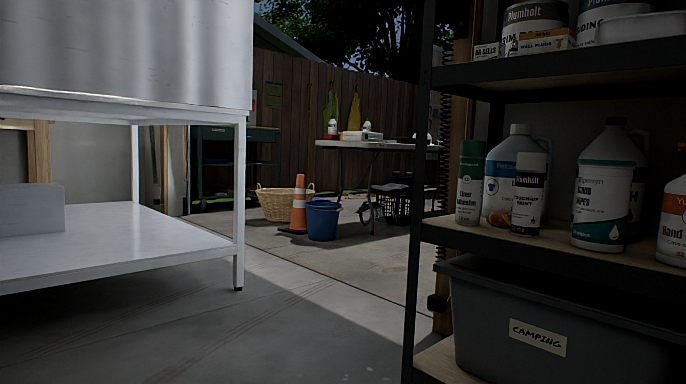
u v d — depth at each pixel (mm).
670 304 860
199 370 1233
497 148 1172
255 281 2037
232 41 1704
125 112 1475
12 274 1337
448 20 1386
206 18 1618
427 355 1186
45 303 1666
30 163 3282
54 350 1310
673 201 741
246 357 1319
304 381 1200
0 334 1398
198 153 3818
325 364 1298
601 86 1139
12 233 1815
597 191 822
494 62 914
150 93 1512
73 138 3518
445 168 1488
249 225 3379
